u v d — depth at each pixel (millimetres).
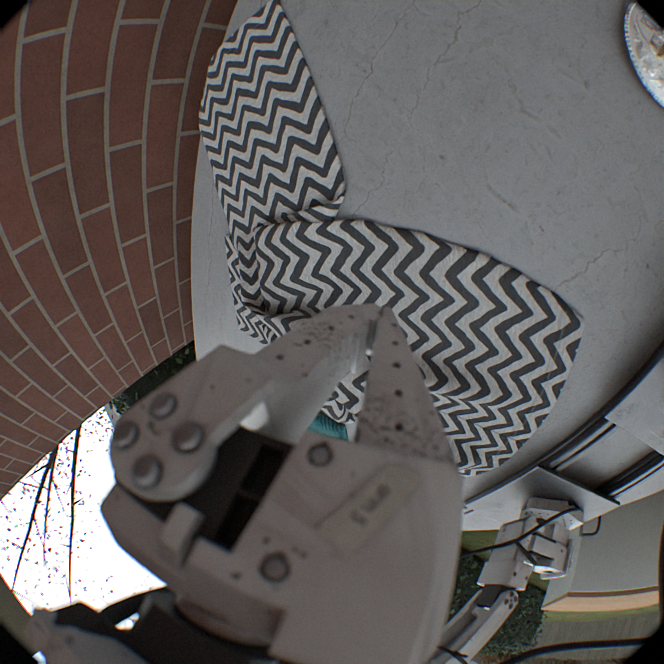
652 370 88
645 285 91
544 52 61
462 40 84
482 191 140
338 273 240
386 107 141
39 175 170
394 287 216
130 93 204
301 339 76
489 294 170
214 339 526
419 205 171
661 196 58
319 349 73
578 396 158
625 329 112
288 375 63
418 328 223
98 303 427
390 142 155
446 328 206
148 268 505
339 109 158
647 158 55
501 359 188
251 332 399
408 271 200
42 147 147
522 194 125
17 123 88
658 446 90
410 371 68
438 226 171
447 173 147
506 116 103
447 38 88
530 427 198
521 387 187
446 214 163
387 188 177
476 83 100
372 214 196
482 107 108
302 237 221
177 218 482
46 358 349
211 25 193
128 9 87
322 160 187
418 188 164
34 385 336
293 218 226
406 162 158
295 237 225
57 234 256
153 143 307
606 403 141
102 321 465
